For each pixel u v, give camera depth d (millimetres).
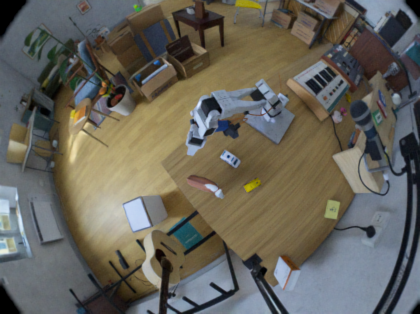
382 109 330
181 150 518
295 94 541
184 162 509
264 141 509
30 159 912
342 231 386
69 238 1089
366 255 199
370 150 190
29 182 779
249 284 543
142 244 1143
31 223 560
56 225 949
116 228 1178
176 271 756
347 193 449
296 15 1359
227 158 468
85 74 1618
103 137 1376
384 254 134
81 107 908
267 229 452
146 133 1343
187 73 1348
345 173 450
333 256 328
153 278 587
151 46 1294
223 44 1486
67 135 1454
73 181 1303
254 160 498
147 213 855
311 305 214
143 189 1242
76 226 1188
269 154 499
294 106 530
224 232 458
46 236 683
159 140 1320
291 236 439
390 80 356
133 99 1376
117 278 1056
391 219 184
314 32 1246
